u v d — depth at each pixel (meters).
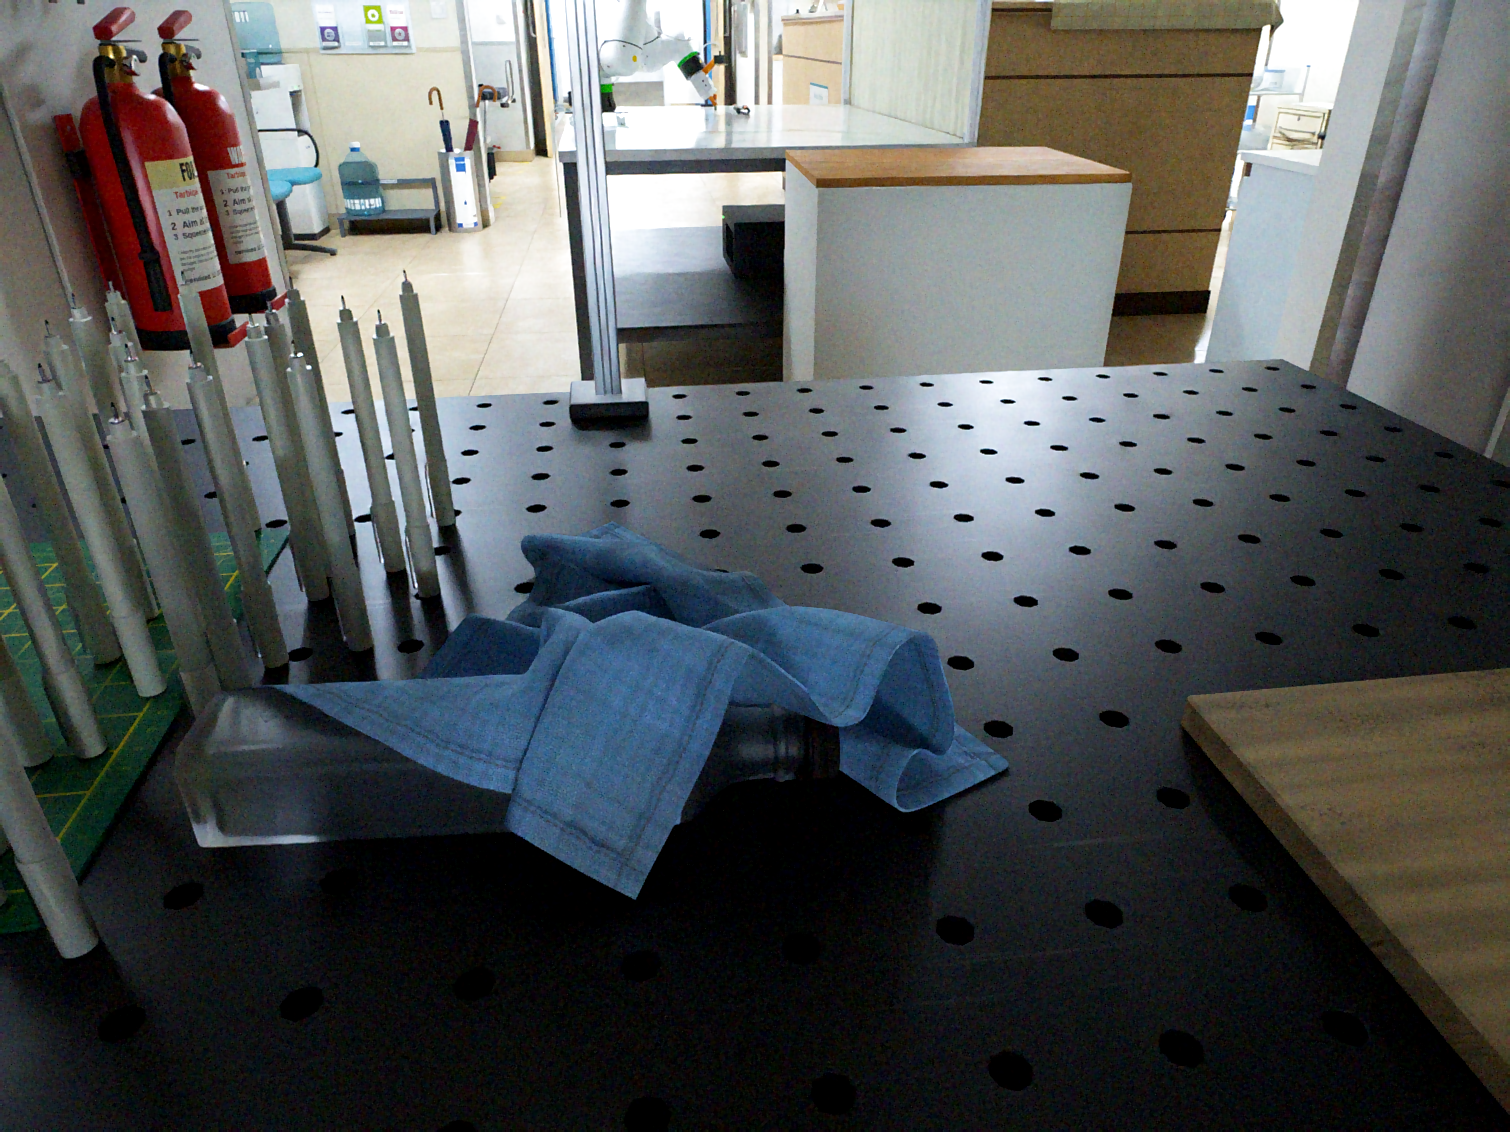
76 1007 0.304
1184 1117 0.272
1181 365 0.877
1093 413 0.768
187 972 0.315
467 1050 0.291
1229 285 2.304
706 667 0.334
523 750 0.345
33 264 1.478
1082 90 3.864
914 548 0.570
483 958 0.319
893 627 0.381
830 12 5.561
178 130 1.570
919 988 0.309
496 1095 0.278
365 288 4.845
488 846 0.363
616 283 3.867
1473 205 1.555
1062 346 2.578
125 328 0.511
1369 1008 0.302
